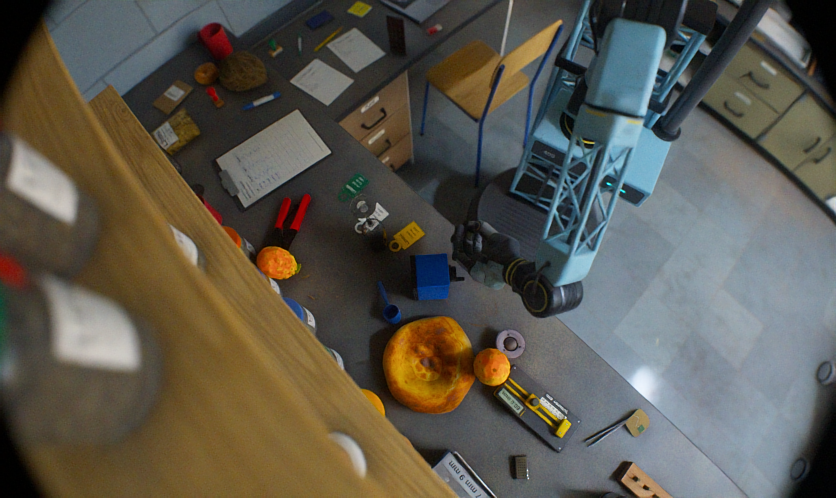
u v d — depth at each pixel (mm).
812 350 1716
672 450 832
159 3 1174
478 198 1774
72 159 297
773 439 1588
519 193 1710
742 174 2085
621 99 488
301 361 528
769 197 2028
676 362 1747
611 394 884
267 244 1032
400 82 1565
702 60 2250
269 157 1148
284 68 1493
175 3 1214
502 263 753
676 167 2113
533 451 850
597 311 1851
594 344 1797
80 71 1120
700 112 2247
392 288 996
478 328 952
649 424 855
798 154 1867
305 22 1569
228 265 582
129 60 1228
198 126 1210
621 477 806
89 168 292
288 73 1483
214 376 232
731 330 1783
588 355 918
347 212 1077
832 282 1832
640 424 850
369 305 983
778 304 1813
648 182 995
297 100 1226
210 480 211
